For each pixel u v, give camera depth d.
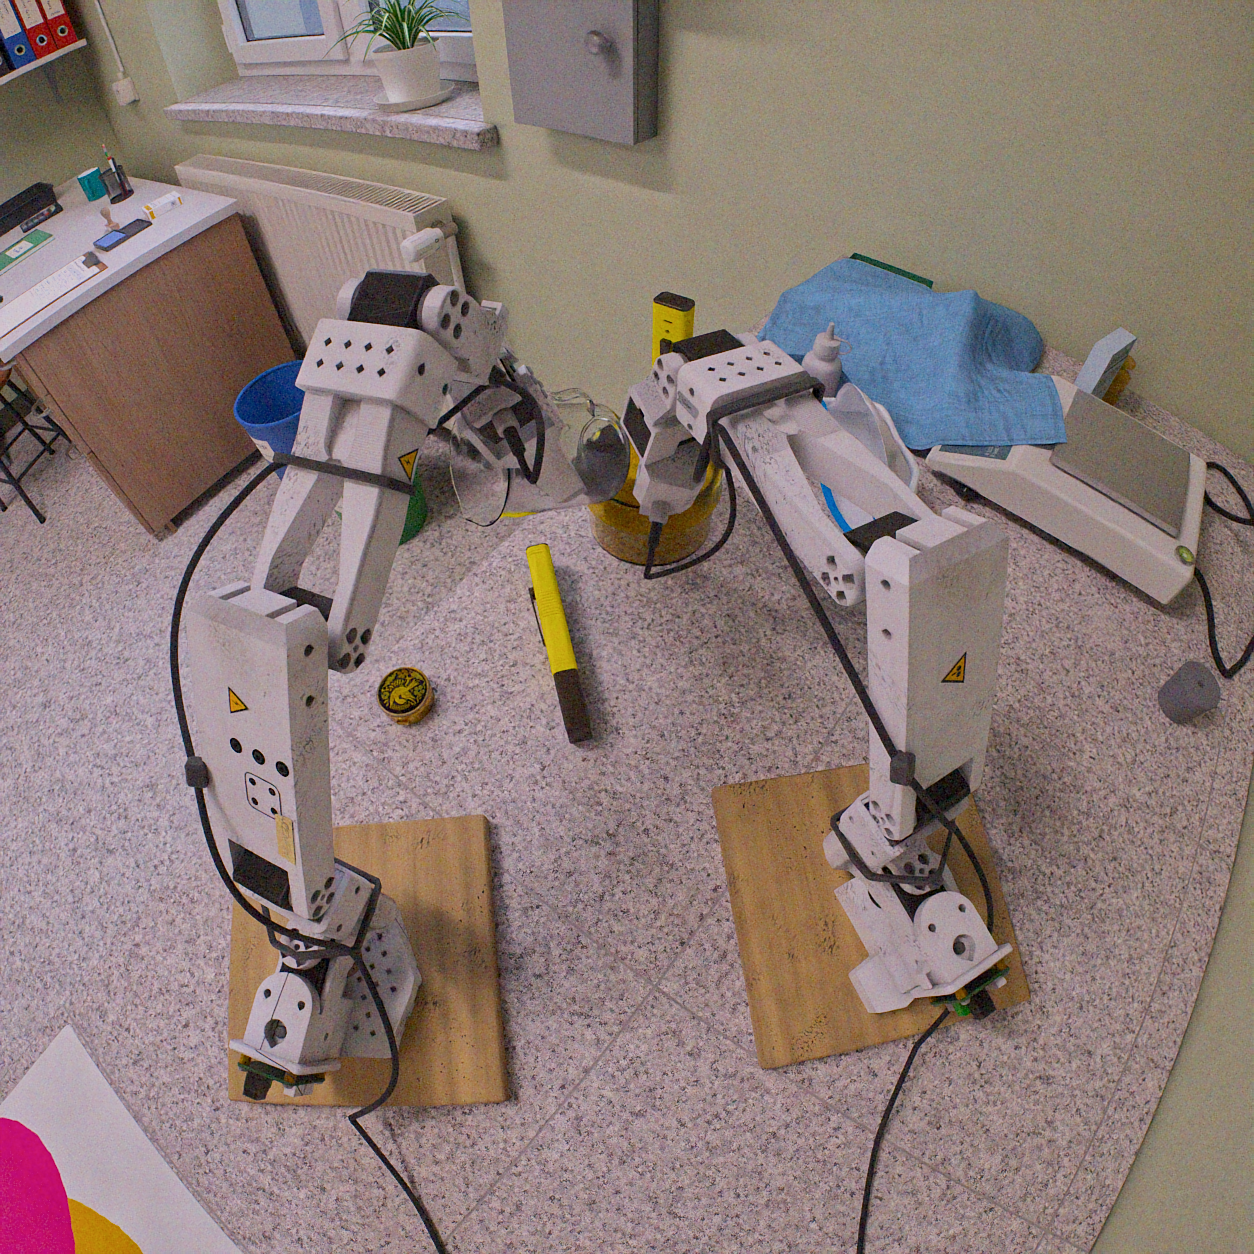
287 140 1.311
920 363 0.644
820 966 0.363
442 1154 0.318
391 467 0.237
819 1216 0.298
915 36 0.545
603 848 0.417
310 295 1.573
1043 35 0.466
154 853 1.265
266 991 0.290
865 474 0.264
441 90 1.118
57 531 1.779
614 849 0.416
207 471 1.739
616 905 0.398
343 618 0.235
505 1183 0.311
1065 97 0.501
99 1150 0.295
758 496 0.262
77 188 1.651
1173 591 0.477
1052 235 0.625
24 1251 0.248
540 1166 0.316
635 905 0.398
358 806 0.430
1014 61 0.505
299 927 0.304
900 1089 0.321
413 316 0.231
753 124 0.747
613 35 0.690
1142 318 0.619
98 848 1.262
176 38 1.283
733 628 0.501
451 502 1.774
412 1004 0.349
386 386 0.223
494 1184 0.310
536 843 0.418
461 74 1.155
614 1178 0.313
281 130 1.293
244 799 0.241
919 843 0.326
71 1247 0.256
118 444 1.451
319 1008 0.293
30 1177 0.276
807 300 0.736
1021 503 0.531
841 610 0.509
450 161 1.102
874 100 0.633
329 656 0.237
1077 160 0.543
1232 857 0.391
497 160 1.041
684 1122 0.330
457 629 0.502
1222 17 0.344
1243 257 0.490
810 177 0.762
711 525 0.553
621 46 0.699
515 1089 0.340
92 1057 0.328
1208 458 0.621
